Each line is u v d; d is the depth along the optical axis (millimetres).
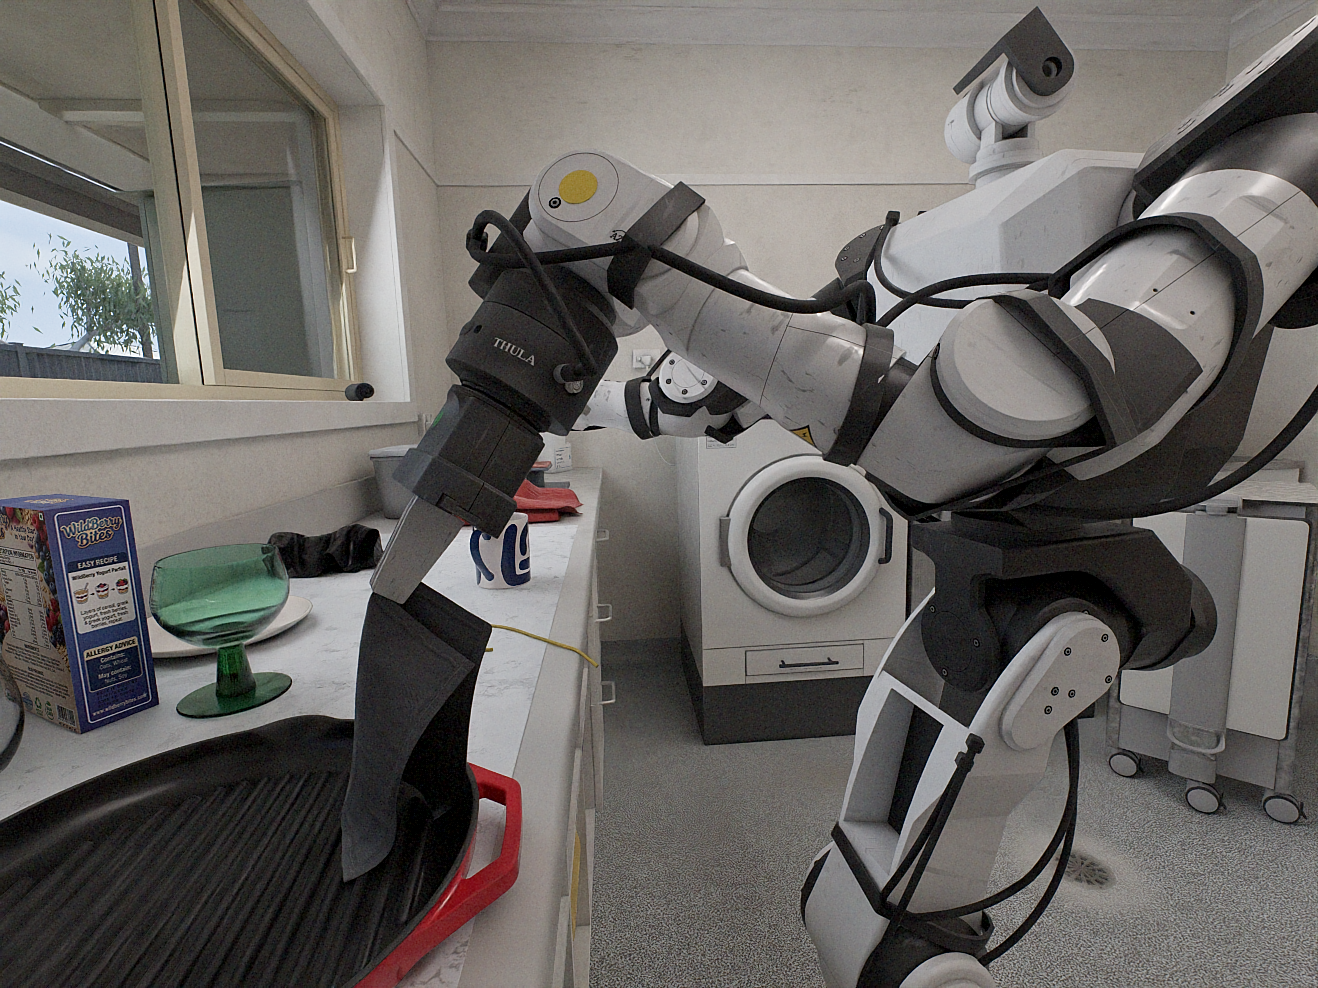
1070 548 575
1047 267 469
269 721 561
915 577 2113
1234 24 2637
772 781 1936
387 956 278
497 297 372
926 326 575
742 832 1712
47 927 330
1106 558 587
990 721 558
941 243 548
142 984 295
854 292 335
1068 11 2549
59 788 469
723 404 770
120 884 361
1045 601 585
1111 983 1246
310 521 1331
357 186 1938
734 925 1410
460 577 1019
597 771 1649
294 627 805
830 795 1860
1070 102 2696
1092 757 2011
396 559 369
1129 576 597
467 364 362
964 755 553
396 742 346
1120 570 593
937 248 553
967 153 616
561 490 1732
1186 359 295
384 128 1922
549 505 1471
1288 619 1551
